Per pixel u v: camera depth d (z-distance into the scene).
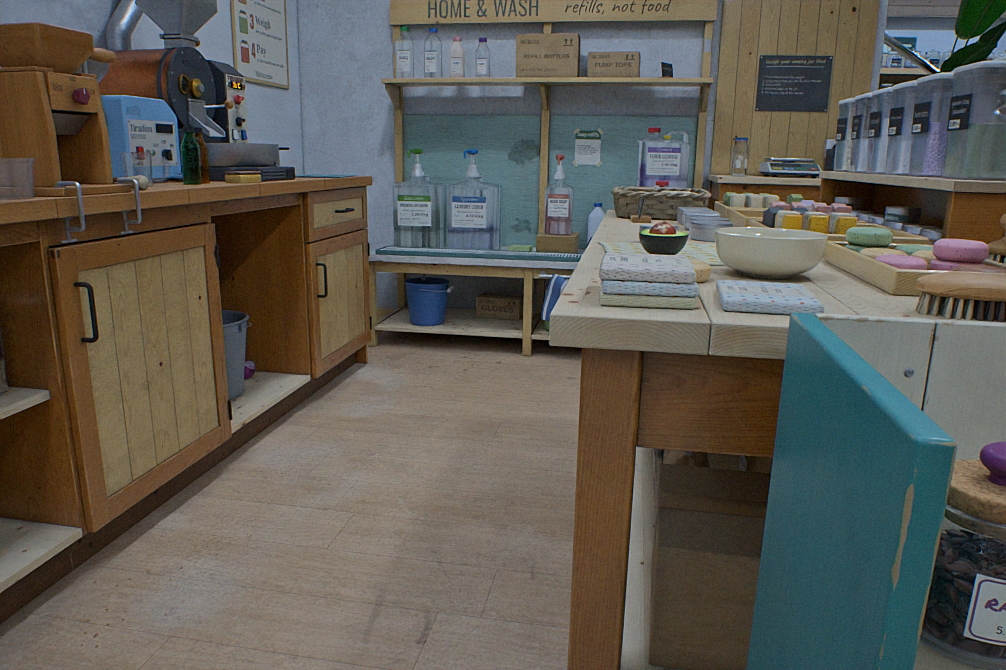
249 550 1.733
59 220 1.467
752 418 0.732
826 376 0.492
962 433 0.605
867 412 0.404
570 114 3.697
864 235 1.017
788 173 3.236
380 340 3.737
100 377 1.596
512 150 3.768
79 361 1.521
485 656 1.377
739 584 0.864
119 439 1.669
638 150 3.658
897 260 0.891
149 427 1.777
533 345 3.684
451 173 3.855
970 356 0.589
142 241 1.701
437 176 3.872
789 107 3.487
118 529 1.774
